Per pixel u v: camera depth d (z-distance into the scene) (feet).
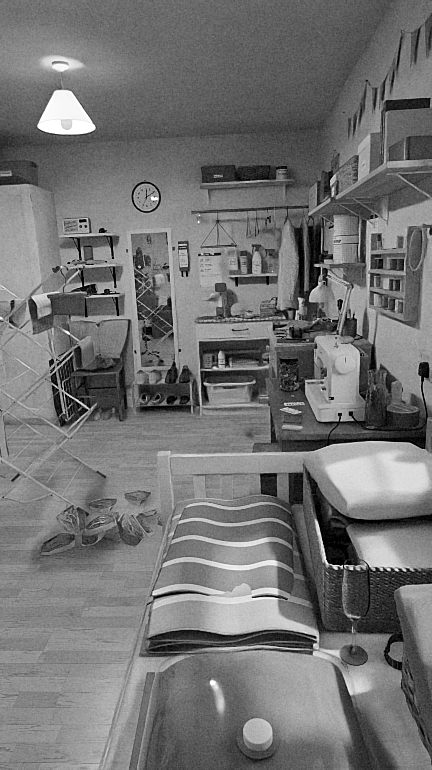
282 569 4.187
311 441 5.938
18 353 14.176
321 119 13.049
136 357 15.829
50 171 14.619
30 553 8.092
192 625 3.569
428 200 5.945
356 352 5.976
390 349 7.678
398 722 2.996
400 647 3.568
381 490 4.164
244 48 8.457
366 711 3.075
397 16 6.882
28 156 14.550
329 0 6.995
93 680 5.553
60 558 7.915
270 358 9.335
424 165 5.109
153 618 3.733
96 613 6.623
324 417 6.144
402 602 2.924
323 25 7.744
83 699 5.315
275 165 14.268
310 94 11.003
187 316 15.434
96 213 14.837
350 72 9.787
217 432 13.414
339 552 4.407
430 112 5.553
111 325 15.326
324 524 4.940
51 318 9.624
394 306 7.180
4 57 8.389
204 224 14.755
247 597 3.873
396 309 6.862
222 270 15.047
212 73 9.518
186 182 14.500
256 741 2.270
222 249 14.900
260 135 14.100
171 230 14.844
